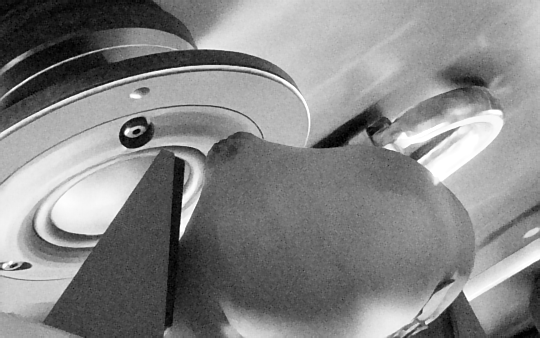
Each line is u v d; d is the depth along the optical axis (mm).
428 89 324
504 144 385
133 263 140
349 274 141
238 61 196
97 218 213
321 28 271
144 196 151
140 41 208
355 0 267
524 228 476
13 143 185
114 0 215
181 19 244
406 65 306
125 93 186
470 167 390
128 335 131
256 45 265
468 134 344
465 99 320
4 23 211
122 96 186
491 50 320
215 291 145
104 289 134
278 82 204
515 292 559
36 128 184
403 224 143
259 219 144
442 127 316
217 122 206
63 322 127
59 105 182
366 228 141
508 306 577
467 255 161
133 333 132
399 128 315
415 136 315
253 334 143
